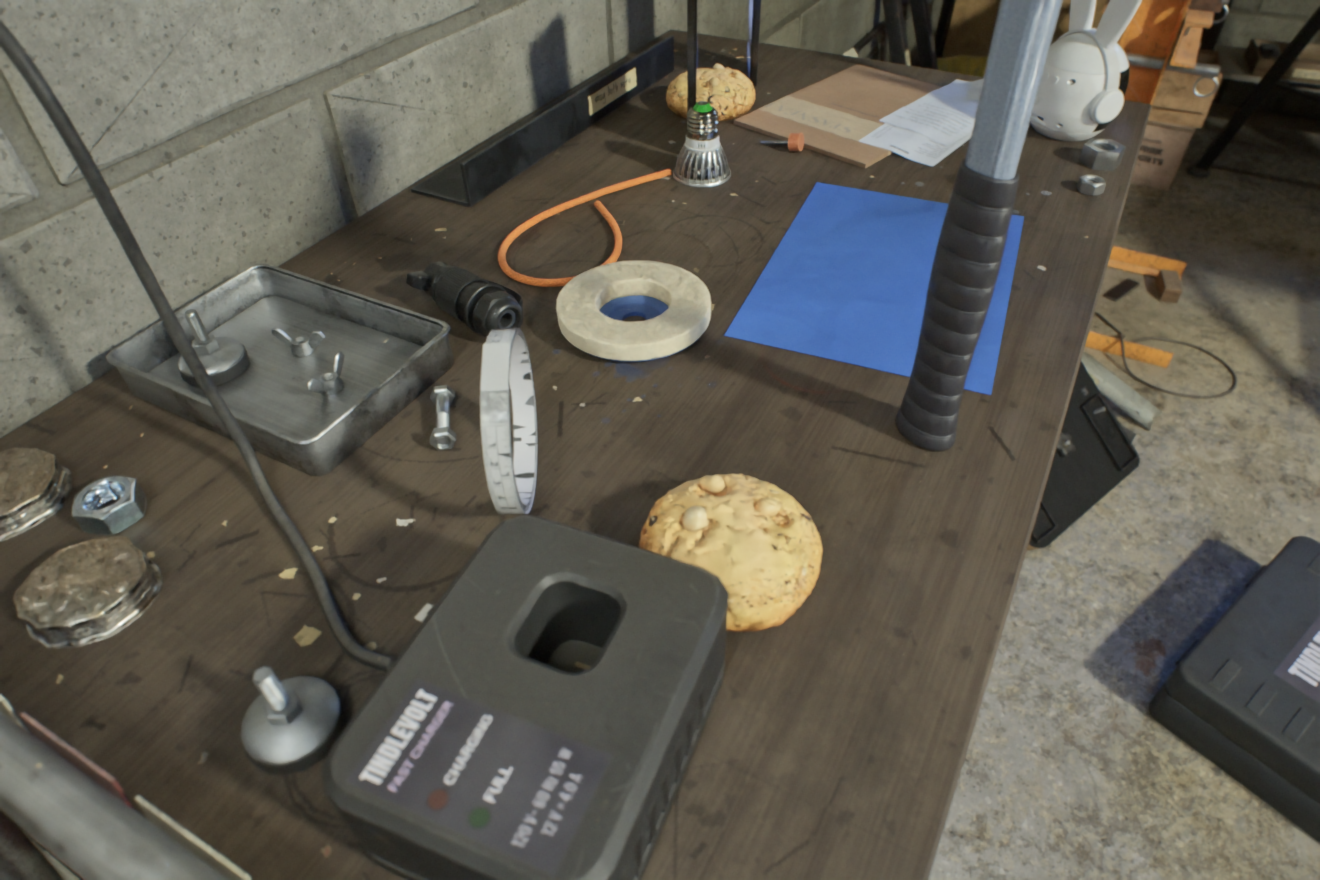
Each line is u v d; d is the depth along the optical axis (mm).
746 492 393
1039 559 1412
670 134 780
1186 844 1064
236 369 510
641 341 509
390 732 279
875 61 918
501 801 261
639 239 636
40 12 437
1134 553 1417
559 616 342
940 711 346
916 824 312
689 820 315
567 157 747
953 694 351
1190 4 1392
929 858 303
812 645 370
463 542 418
